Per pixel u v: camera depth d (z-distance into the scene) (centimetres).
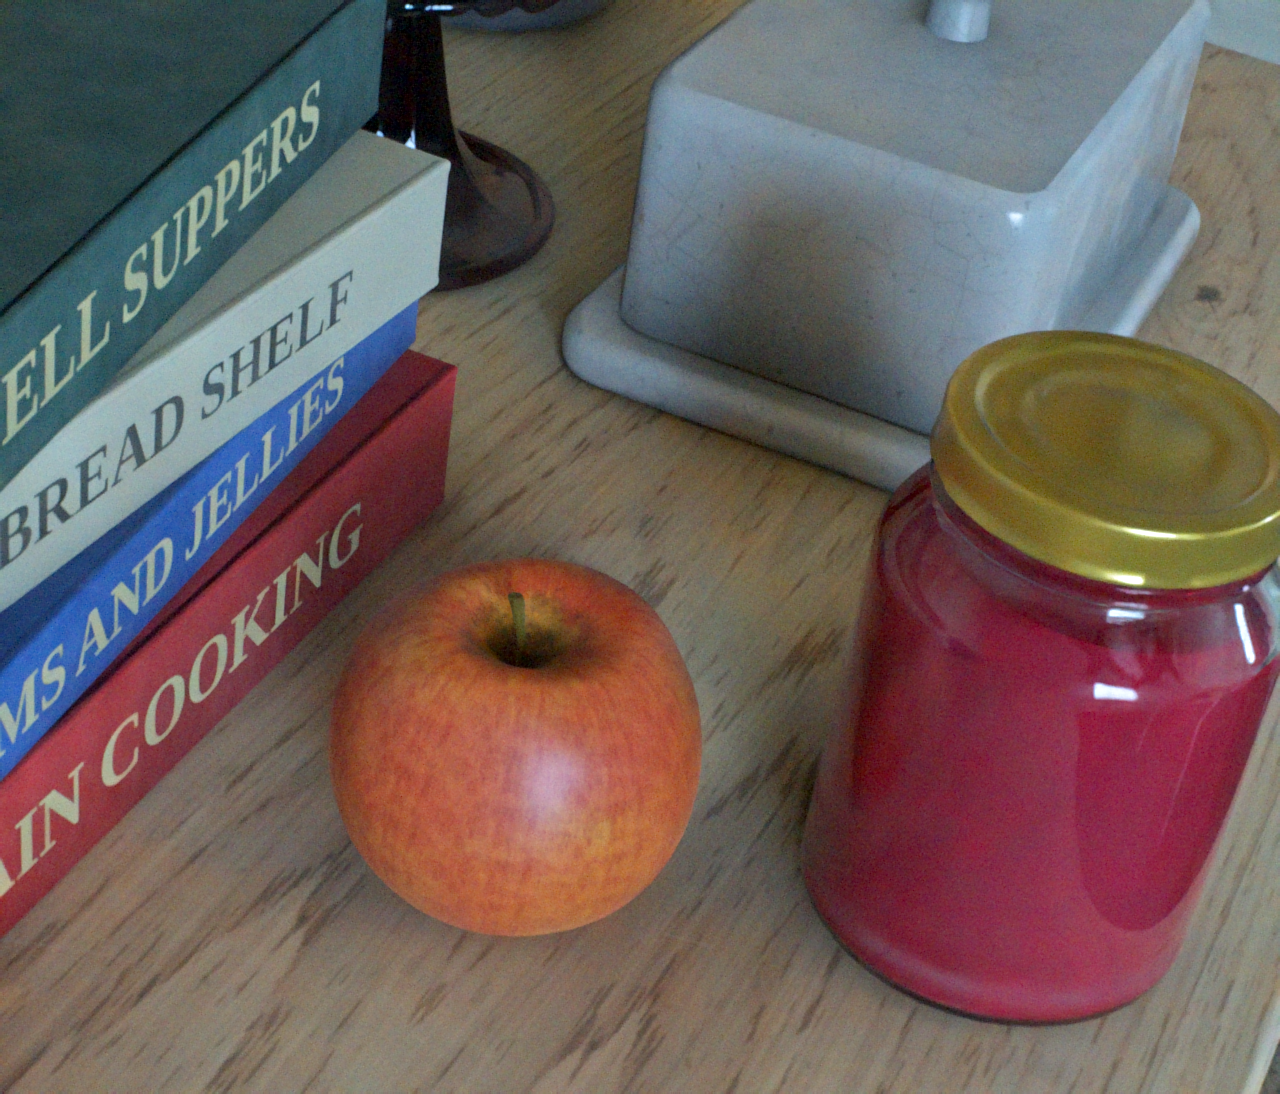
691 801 45.3
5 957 44.1
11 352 39.5
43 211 41.8
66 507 43.3
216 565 48.2
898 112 58.0
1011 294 56.6
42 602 43.1
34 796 43.8
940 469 42.4
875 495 59.0
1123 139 60.3
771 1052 44.7
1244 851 50.6
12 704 42.2
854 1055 44.9
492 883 43.6
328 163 50.6
